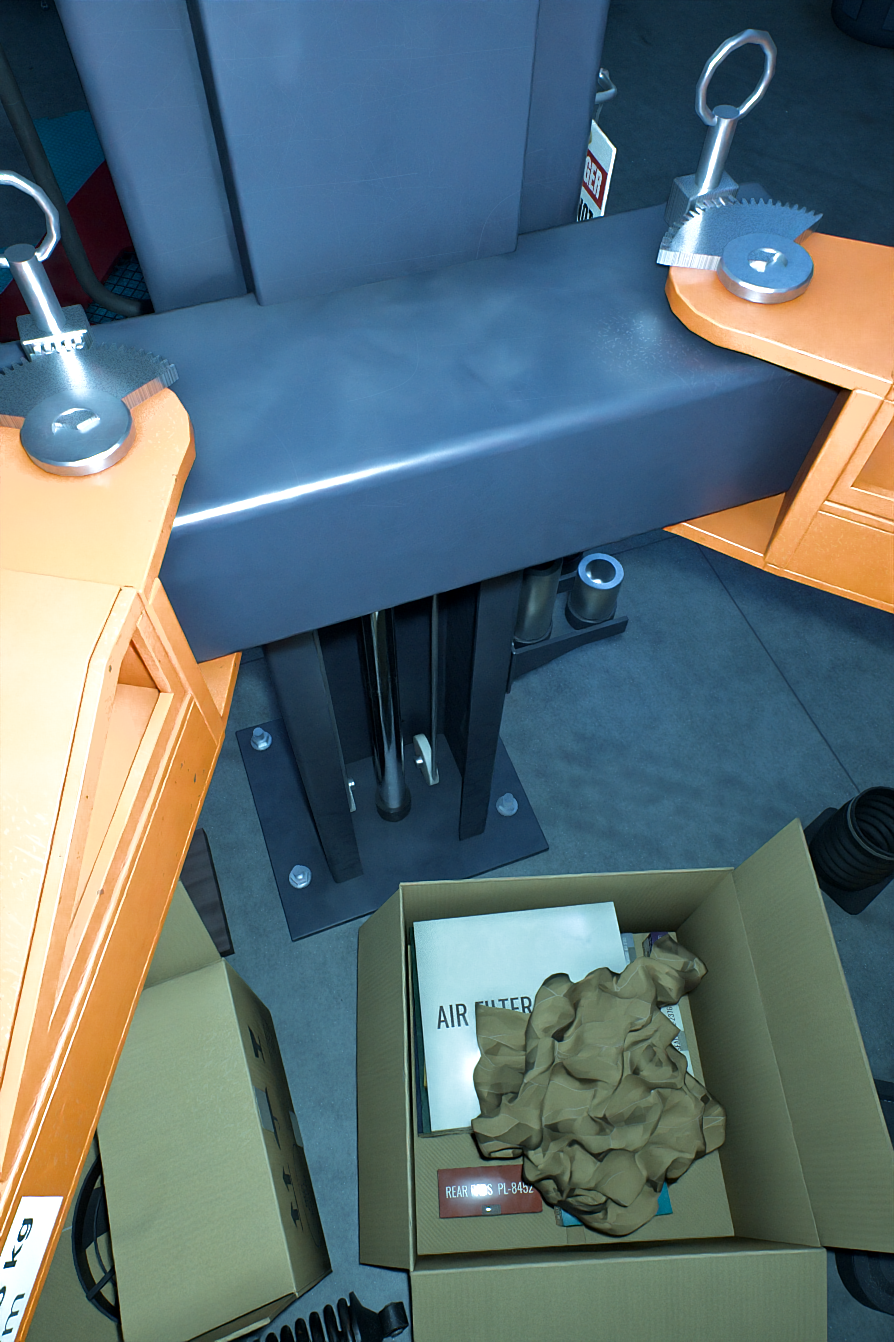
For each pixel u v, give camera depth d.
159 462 0.460
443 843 1.656
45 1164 0.410
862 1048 0.971
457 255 0.574
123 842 0.446
